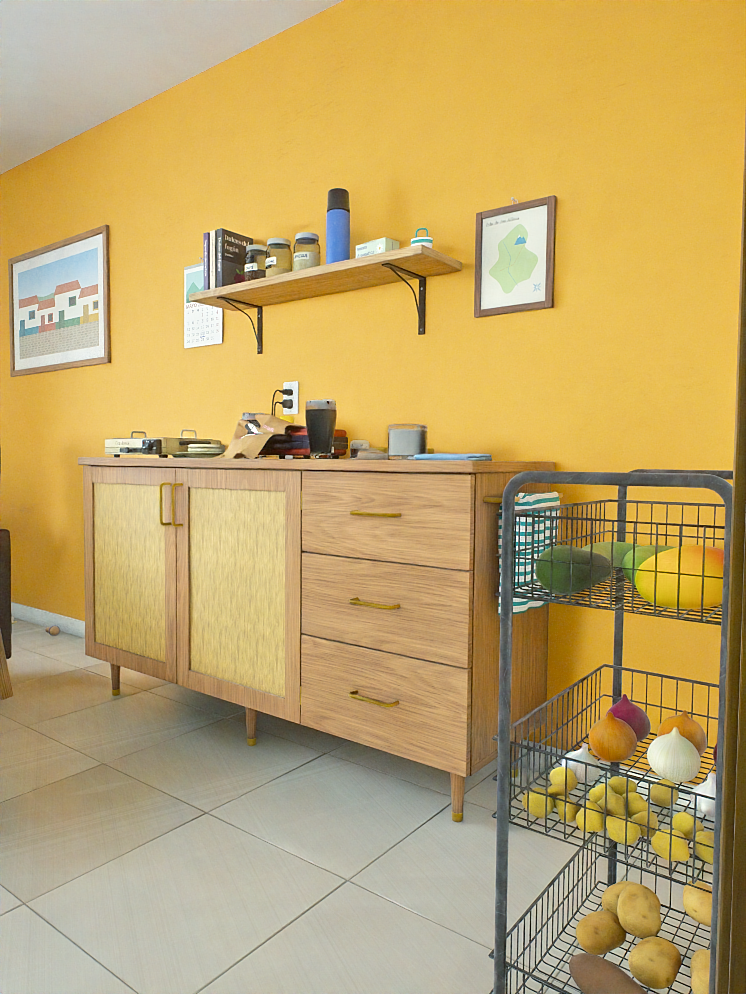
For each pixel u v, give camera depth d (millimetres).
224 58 2666
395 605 1689
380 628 1740
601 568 882
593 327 1854
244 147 2631
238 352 2690
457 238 2093
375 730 1761
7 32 2514
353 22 2301
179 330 2902
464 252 2080
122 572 2424
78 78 2815
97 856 1548
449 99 2093
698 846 830
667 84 1722
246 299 2486
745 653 482
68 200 3379
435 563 1636
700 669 1723
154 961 1226
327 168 2389
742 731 485
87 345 3308
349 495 1786
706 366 1691
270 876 1478
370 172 2280
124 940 1278
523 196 1961
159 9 2378
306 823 1694
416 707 1683
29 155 3539
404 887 1445
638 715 1172
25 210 3630
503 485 1695
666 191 1732
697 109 1684
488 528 1642
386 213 2247
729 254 1653
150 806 1771
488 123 2019
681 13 1698
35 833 1640
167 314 2946
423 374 2183
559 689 1947
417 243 2036
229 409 2732
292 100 2476
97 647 2521
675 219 1722
